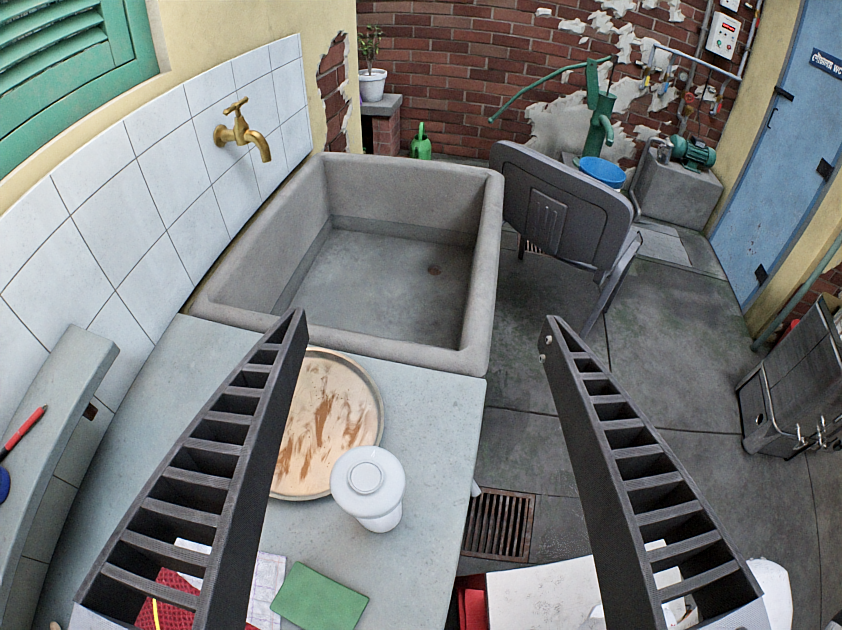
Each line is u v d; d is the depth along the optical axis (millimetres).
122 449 447
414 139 2366
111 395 475
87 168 364
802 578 702
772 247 1433
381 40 2066
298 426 504
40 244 313
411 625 335
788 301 1319
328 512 427
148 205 507
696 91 1760
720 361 1466
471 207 1072
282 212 882
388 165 1024
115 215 440
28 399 297
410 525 421
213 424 76
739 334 1579
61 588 273
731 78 1518
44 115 287
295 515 421
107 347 362
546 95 2133
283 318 107
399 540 408
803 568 730
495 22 1846
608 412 87
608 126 1803
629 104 2003
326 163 1052
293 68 829
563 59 1920
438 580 374
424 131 2476
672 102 1885
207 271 731
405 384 558
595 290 1754
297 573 360
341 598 346
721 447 1177
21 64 225
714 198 1971
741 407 1262
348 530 413
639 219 2215
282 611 325
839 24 598
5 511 199
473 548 1008
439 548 402
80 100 339
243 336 605
